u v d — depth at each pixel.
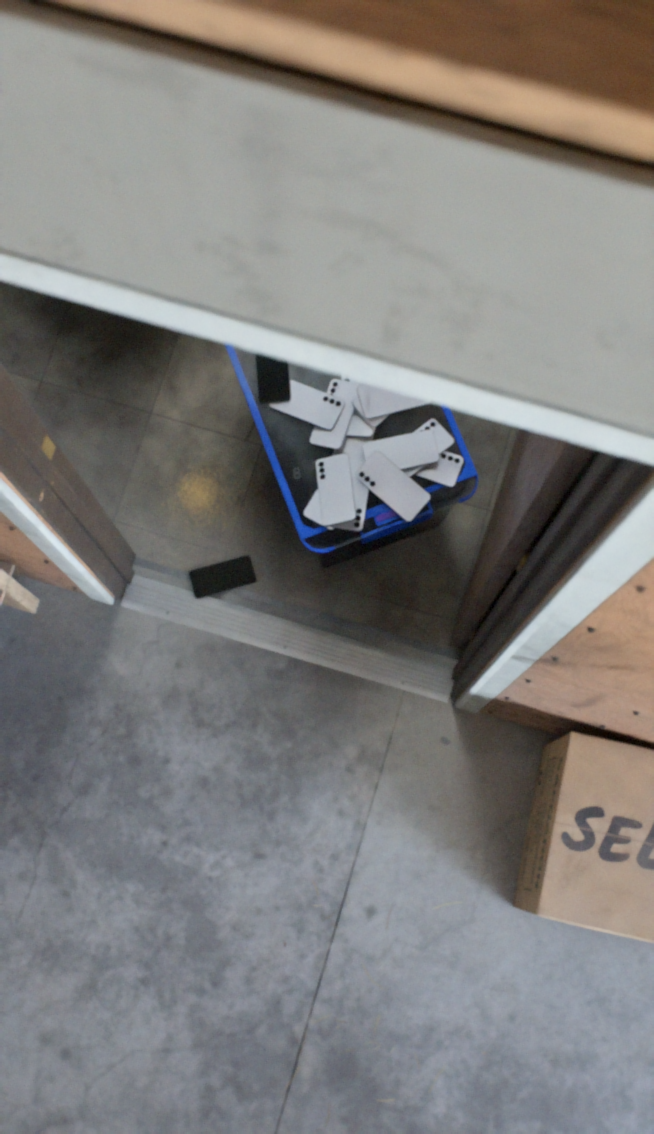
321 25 0.674
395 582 3.141
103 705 3.074
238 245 0.920
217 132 0.773
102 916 2.969
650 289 0.803
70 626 3.114
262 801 3.027
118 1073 2.896
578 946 2.960
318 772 3.042
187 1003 2.929
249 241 0.908
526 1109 2.883
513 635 2.093
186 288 1.028
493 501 3.186
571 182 0.712
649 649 1.822
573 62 0.670
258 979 2.941
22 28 0.725
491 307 0.896
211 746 3.054
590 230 0.755
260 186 0.824
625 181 0.698
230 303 1.031
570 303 0.854
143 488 3.189
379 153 0.742
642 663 1.932
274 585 3.138
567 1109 2.884
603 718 2.576
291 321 1.030
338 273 0.916
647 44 0.673
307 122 0.732
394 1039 2.914
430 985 2.940
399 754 3.052
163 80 0.734
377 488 2.752
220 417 3.230
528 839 2.945
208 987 2.936
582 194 0.720
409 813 3.022
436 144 0.715
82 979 2.939
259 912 2.972
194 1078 2.894
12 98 0.808
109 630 3.113
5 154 0.889
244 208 0.861
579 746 2.683
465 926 2.968
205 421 3.227
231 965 2.947
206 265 0.972
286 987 2.937
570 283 0.827
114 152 0.838
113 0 0.701
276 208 0.847
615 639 1.825
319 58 0.696
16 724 3.063
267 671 3.093
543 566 1.761
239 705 3.075
